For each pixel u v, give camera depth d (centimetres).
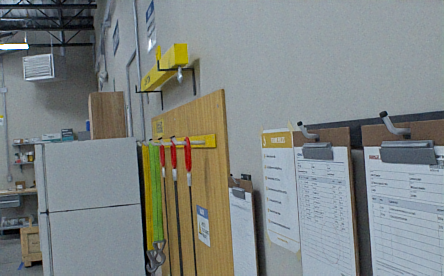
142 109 373.7
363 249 89.8
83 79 1121.5
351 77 89.8
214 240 188.6
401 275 72.5
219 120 170.8
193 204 220.4
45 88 1101.5
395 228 73.2
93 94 503.6
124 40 476.5
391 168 73.1
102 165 379.4
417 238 68.5
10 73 1084.7
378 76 81.8
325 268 95.6
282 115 121.2
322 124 100.3
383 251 76.5
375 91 82.9
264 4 127.6
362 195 88.9
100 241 378.0
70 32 1116.6
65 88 1111.7
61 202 371.8
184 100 230.1
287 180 120.7
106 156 380.3
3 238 1032.2
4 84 1081.3
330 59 96.7
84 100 1121.1
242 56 146.9
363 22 84.9
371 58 83.4
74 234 373.6
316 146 94.1
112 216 380.5
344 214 87.2
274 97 125.3
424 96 71.3
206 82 189.3
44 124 1099.6
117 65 572.6
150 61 324.0
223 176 170.7
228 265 172.2
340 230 89.0
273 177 129.4
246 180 143.0
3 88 1075.5
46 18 958.8
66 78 1046.6
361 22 85.5
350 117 91.0
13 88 1085.6
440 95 68.2
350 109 90.9
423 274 67.7
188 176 188.3
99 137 504.2
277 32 120.7
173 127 254.3
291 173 118.1
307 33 105.4
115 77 612.7
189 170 186.9
